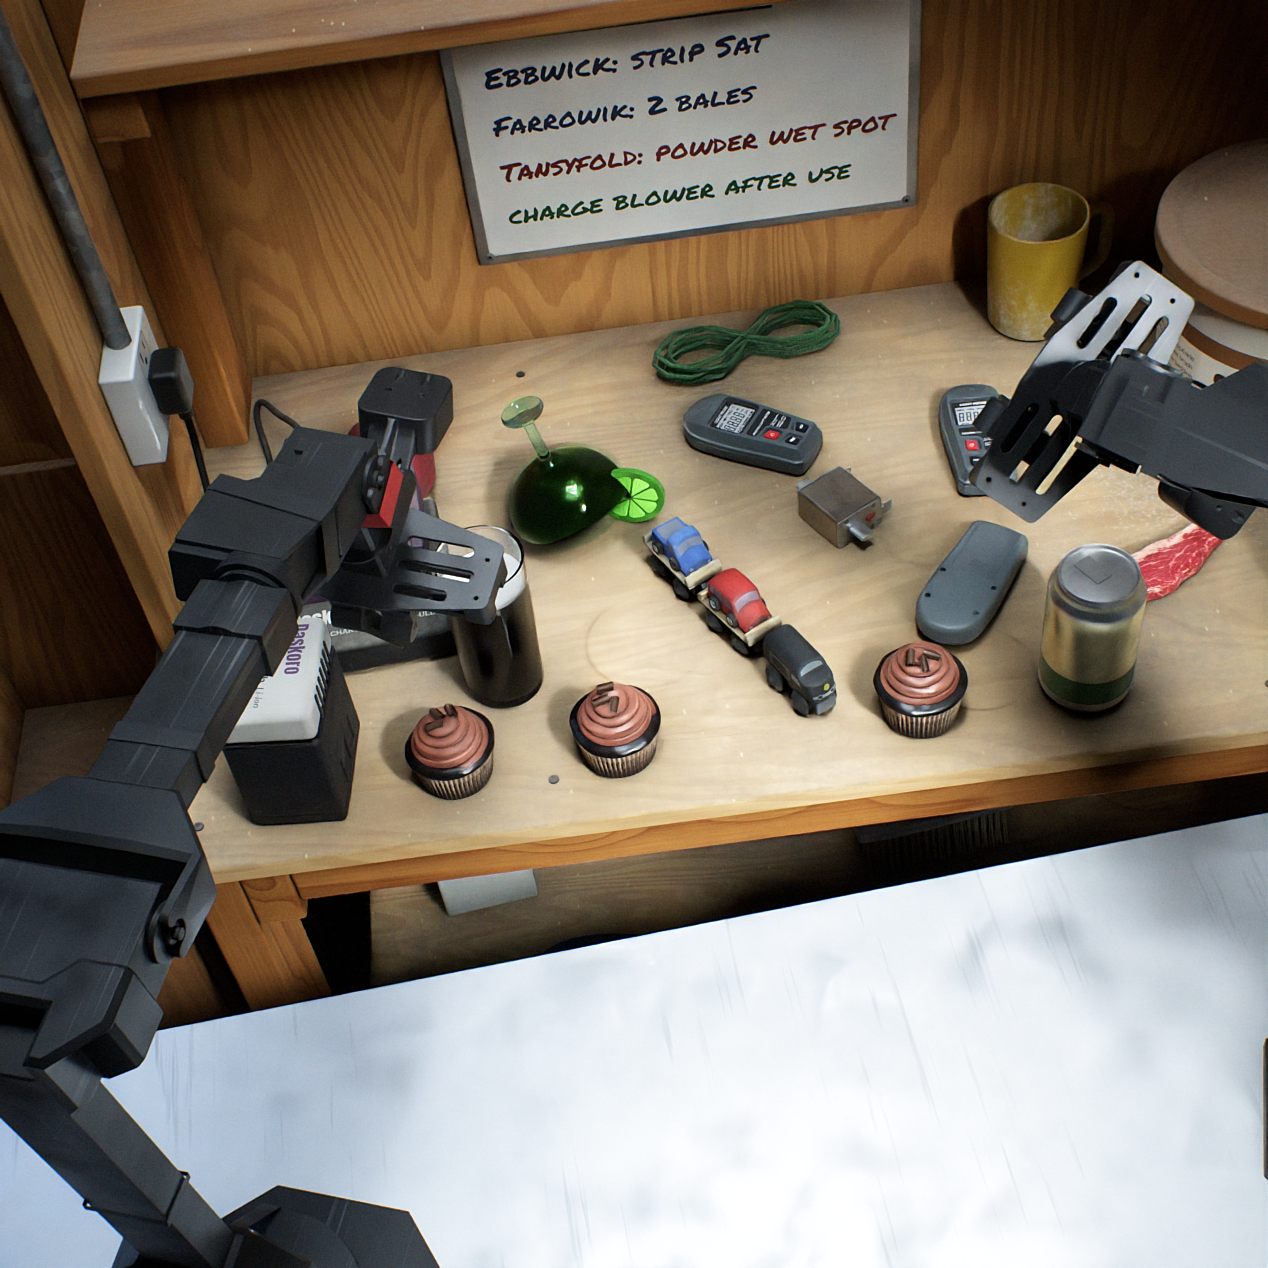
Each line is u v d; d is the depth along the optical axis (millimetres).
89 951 711
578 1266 1067
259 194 1516
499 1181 1106
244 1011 1564
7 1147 1154
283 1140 1138
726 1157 1102
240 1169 1128
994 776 1304
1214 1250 1036
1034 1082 1114
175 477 1481
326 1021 1191
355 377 1643
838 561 1438
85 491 1705
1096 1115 1096
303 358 1649
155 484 1416
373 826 1314
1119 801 1885
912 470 1496
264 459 1583
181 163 1487
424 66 1442
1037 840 1864
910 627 1386
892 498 1477
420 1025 1182
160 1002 1541
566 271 1603
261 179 1506
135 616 1836
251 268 1571
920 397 1552
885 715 1324
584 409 1585
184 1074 1176
